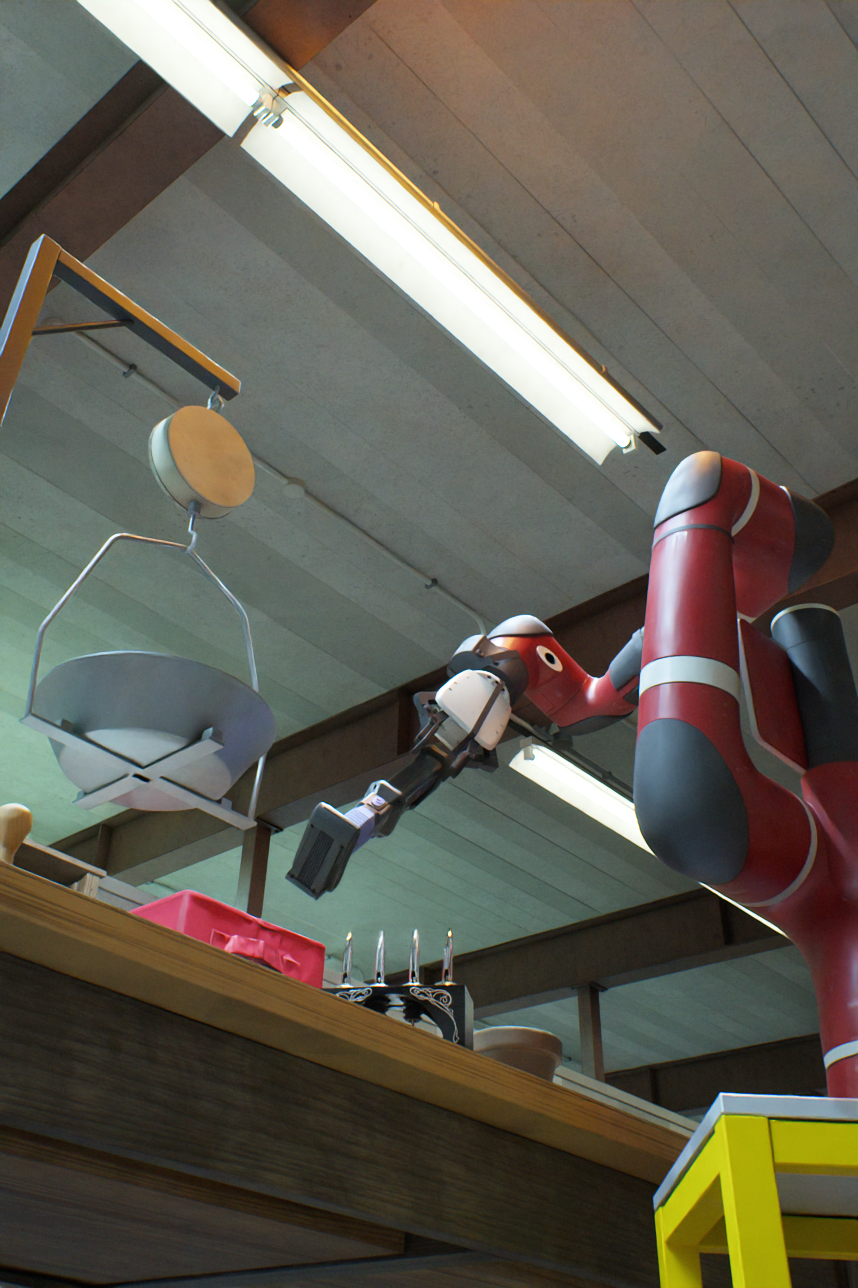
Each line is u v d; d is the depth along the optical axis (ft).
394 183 8.069
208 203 9.887
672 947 19.720
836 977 3.936
